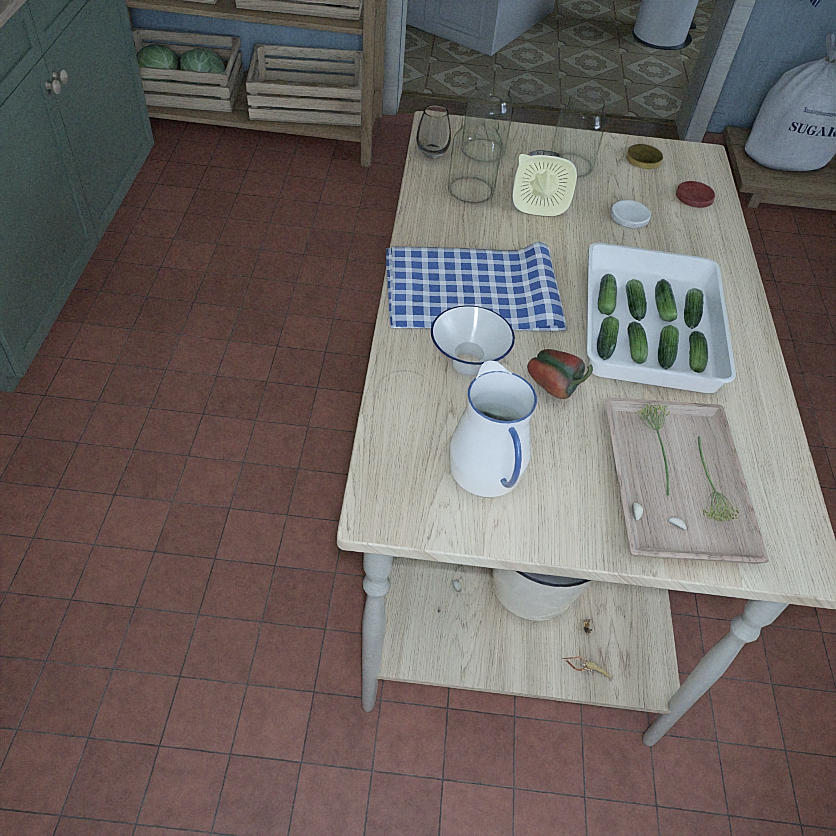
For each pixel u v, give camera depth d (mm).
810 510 1241
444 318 1361
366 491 1204
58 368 2349
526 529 1181
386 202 2986
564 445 1289
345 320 2565
